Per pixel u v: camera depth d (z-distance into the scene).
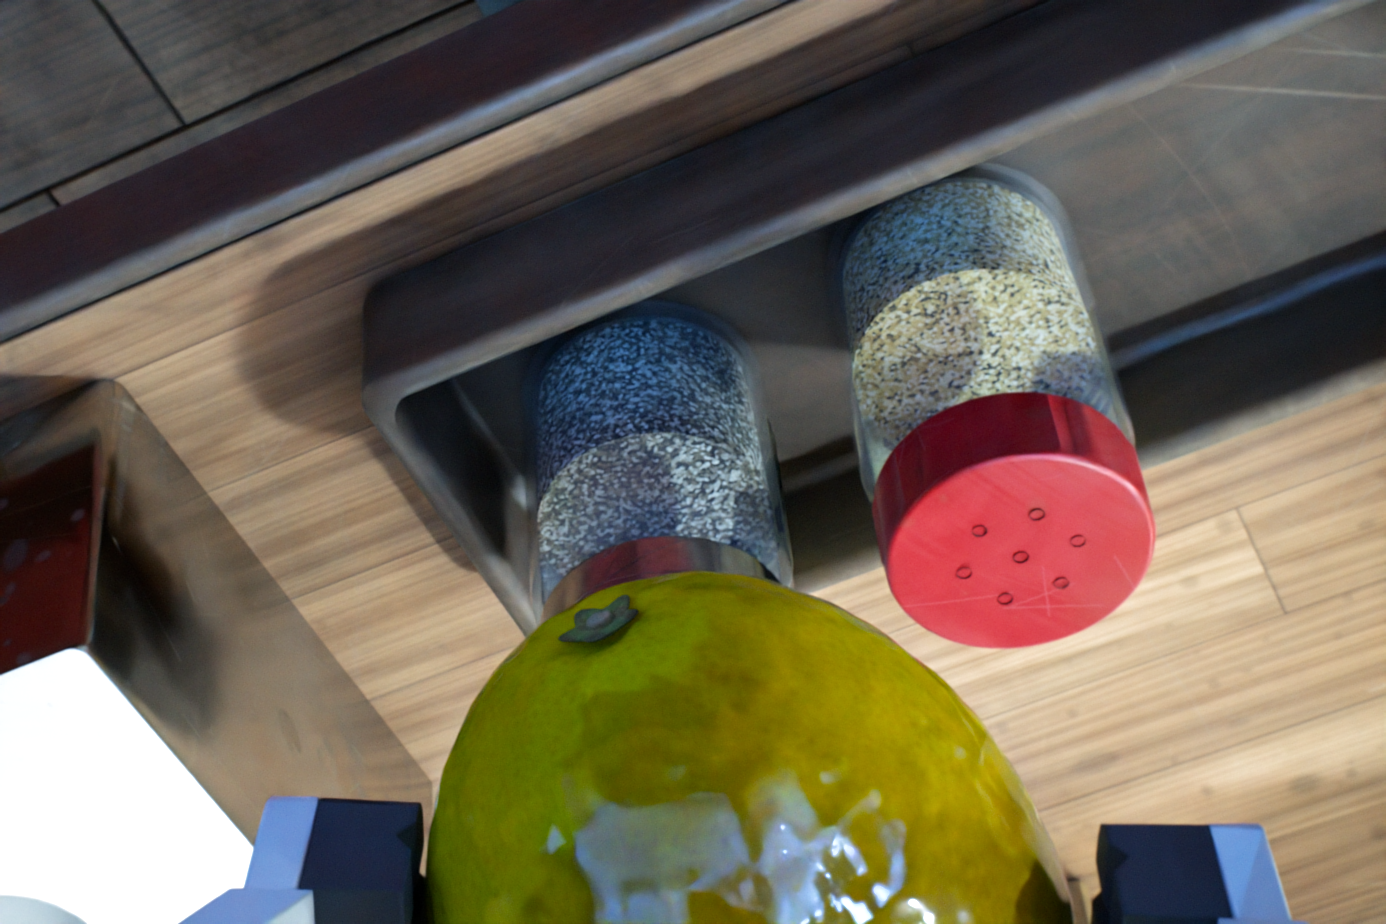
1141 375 0.512
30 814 0.496
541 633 0.268
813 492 0.531
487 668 0.572
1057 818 0.604
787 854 0.245
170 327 0.515
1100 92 0.451
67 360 0.519
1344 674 0.577
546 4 0.498
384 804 0.269
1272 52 0.474
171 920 0.515
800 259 0.500
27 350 0.518
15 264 0.523
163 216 0.509
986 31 0.474
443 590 0.558
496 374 0.516
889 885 0.247
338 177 0.495
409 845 0.266
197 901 0.512
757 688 0.252
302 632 0.558
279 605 0.553
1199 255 0.501
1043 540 0.440
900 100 0.472
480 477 0.518
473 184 0.496
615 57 0.480
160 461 0.526
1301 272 0.504
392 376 0.486
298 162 0.501
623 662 0.256
